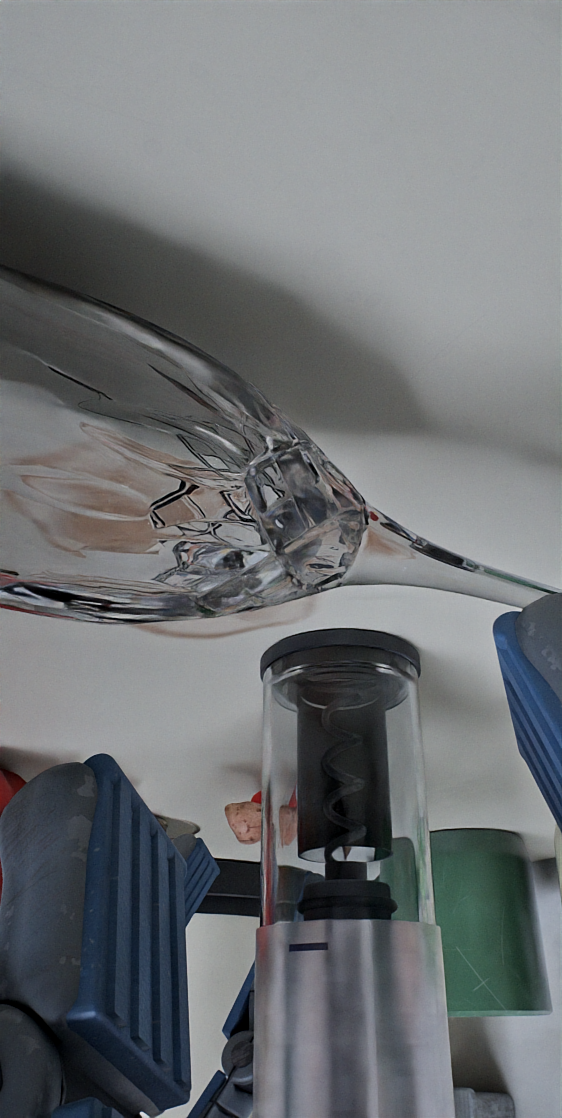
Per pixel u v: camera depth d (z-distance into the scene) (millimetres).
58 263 132
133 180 119
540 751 87
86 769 92
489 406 163
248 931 579
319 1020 204
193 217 125
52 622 246
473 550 211
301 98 109
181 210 123
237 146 115
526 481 185
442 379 156
